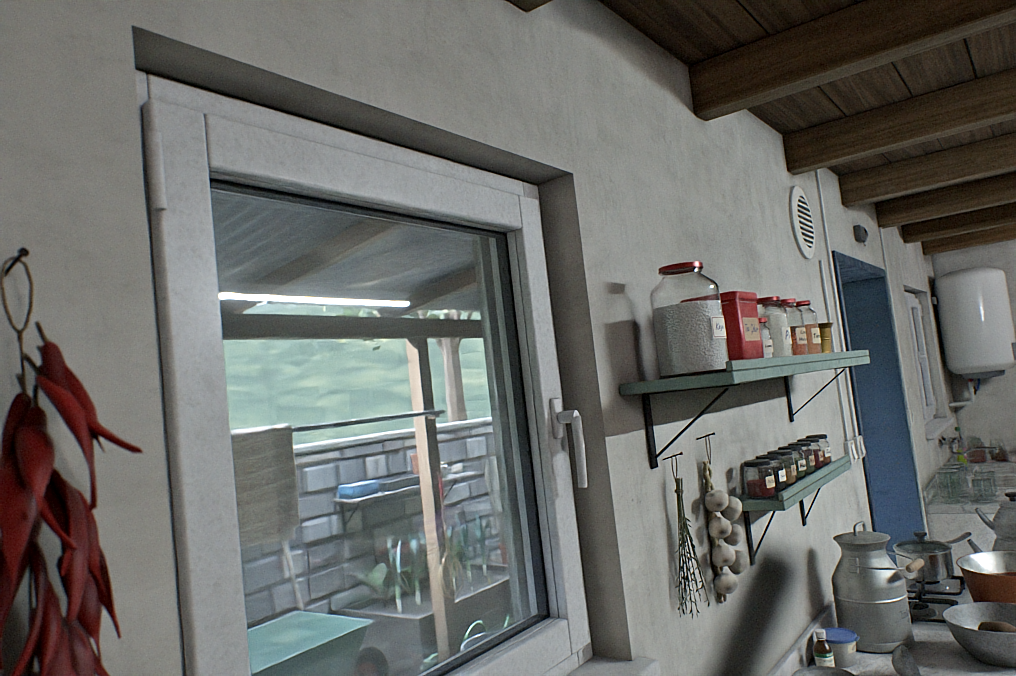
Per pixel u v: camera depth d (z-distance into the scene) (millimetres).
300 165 912
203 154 806
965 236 5056
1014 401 5271
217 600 751
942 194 3709
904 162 3076
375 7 982
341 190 962
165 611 655
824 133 2485
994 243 5336
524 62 1266
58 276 621
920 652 1977
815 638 2051
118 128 680
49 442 535
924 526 3776
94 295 643
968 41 1951
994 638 1792
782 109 2315
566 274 1360
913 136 2329
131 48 700
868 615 2011
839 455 2609
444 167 1173
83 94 658
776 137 2507
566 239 1359
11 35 617
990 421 5357
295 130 942
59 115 639
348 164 977
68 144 642
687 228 1757
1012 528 2321
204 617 737
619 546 1303
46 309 610
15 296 593
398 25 1015
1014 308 5268
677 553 1482
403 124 1027
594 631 1330
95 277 645
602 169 1445
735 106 1867
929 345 5099
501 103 1192
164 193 755
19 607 567
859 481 2795
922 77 2174
